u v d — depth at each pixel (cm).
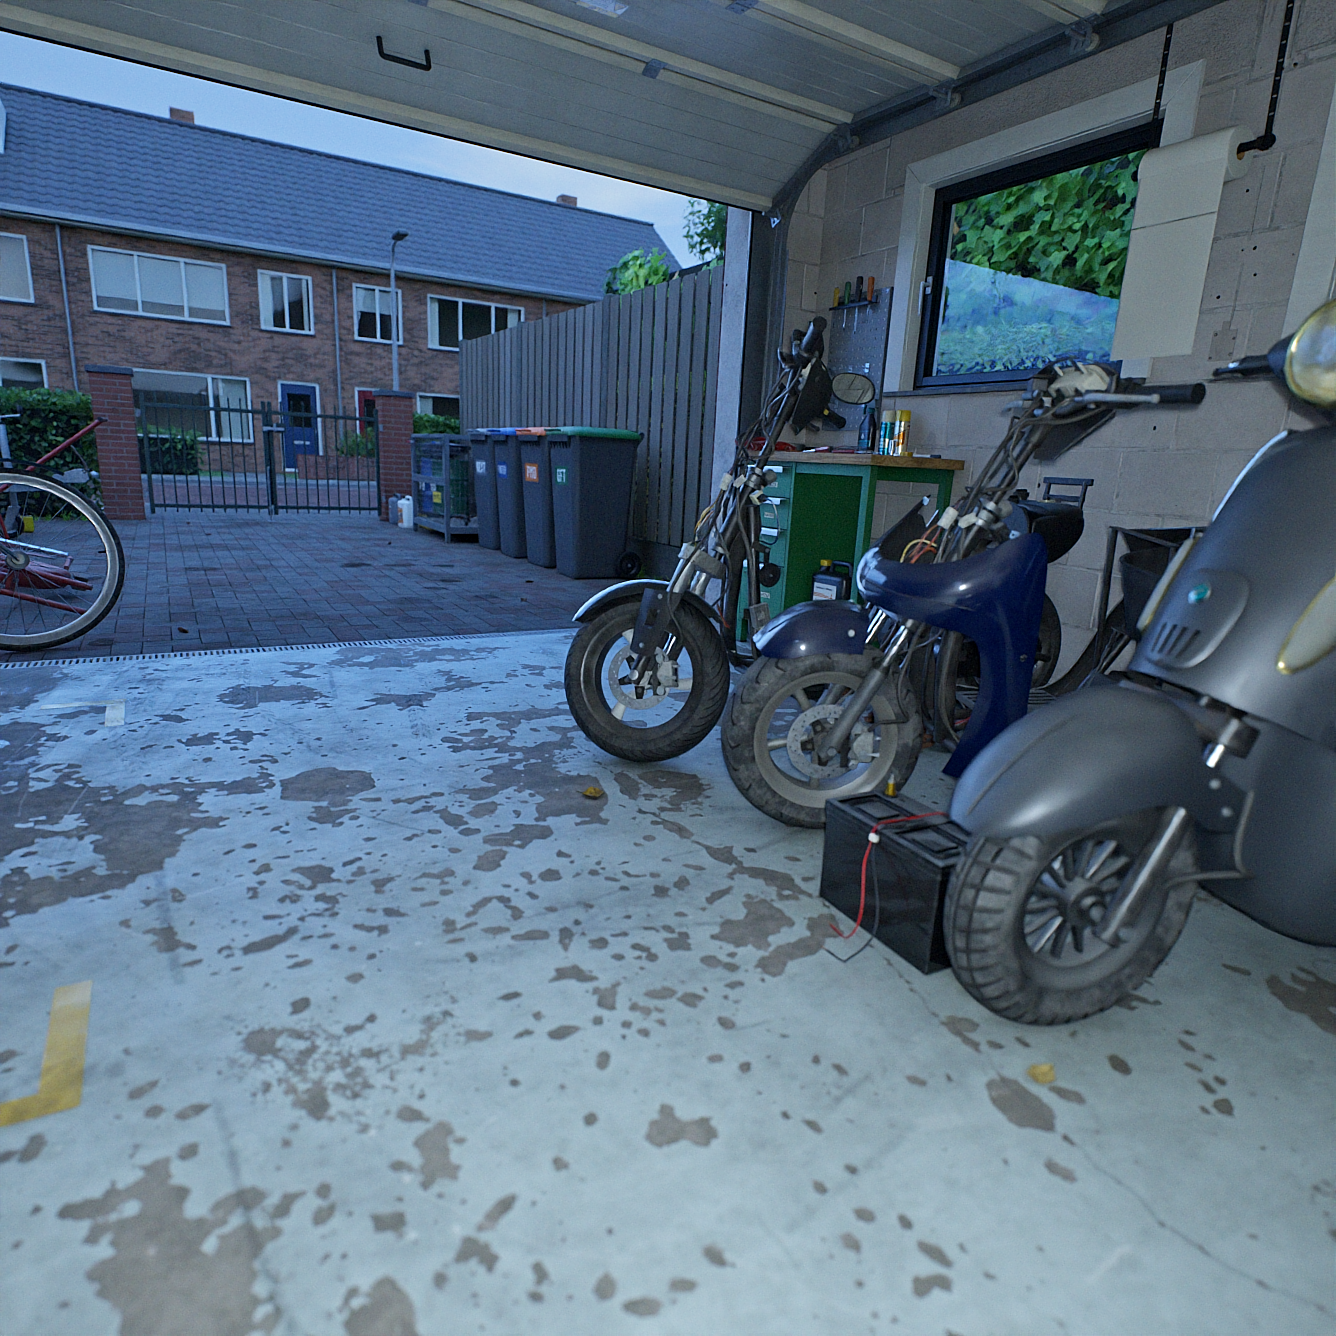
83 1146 101.4
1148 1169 106.2
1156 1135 111.9
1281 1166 107.8
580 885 169.2
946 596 169.0
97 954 138.7
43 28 243.6
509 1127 107.6
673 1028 128.0
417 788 213.1
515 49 279.1
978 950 121.7
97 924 147.2
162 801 197.8
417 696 292.0
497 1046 122.1
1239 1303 89.3
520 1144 105.0
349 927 150.3
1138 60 273.4
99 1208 93.4
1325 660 111.2
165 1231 91.1
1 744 227.7
